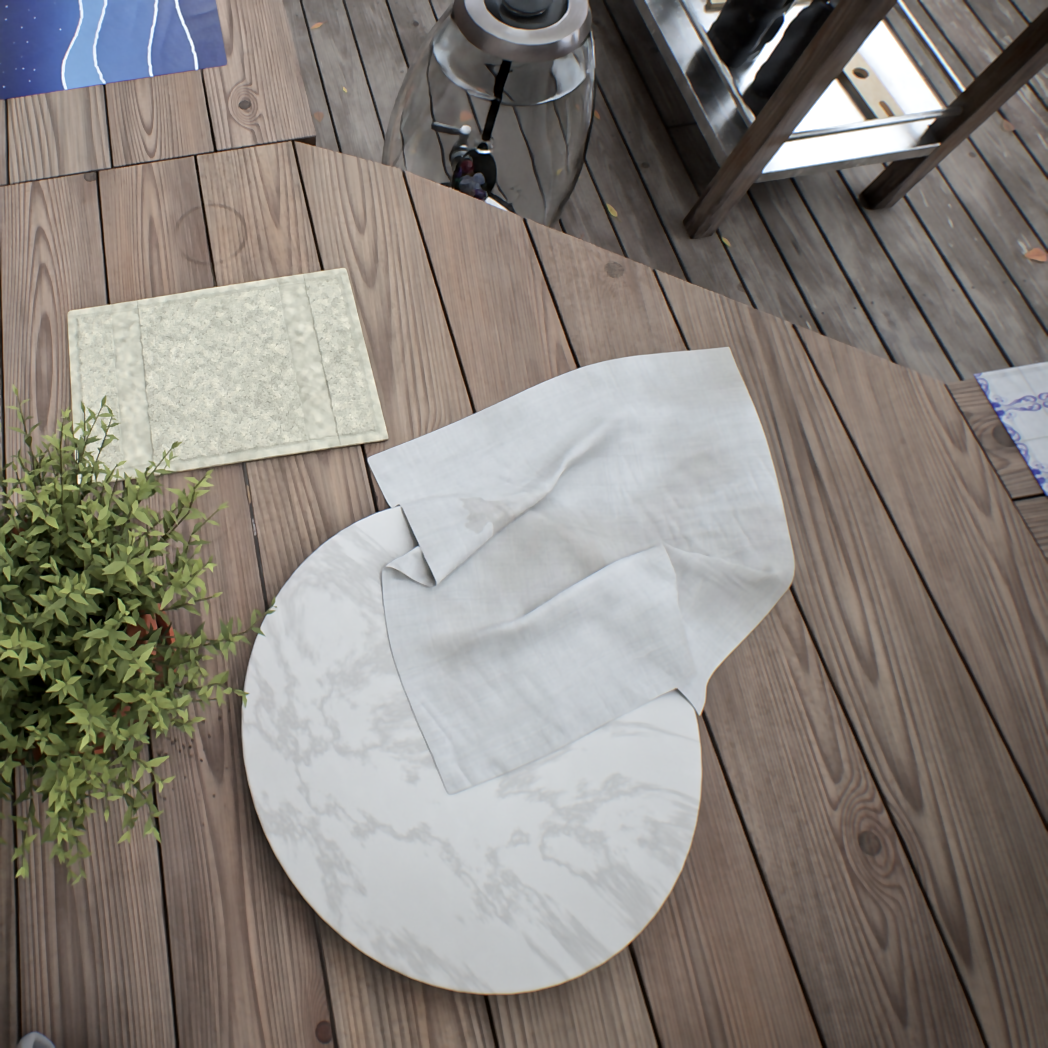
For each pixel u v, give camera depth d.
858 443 0.728
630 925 0.554
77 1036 0.566
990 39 2.118
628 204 1.938
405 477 0.730
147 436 0.752
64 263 0.843
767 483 0.714
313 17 2.243
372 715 0.618
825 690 0.642
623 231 1.906
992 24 2.141
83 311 0.813
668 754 0.598
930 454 0.721
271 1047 0.560
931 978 0.562
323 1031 0.562
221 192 0.874
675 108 2.060
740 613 0.668
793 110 1.507
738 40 1.748
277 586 0.694
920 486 0.709
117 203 0.873
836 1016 0.555
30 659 0.470
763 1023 0.555
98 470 0.524
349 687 0.627
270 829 0.588
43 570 0.508
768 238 1.883
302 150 0.894
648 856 0.571
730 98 1.769
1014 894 0.580
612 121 2.048
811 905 0.582
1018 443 0.721
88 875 0.608
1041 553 0.681
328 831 0.586
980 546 0.685
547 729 0.608
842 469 0.718
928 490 0.707
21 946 0.590
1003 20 2.146
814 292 1.818
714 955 0.572
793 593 0.677
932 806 0.606
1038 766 0.614
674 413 0.746
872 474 0.715
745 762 0.623
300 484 0.732
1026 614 0.661
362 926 0.560
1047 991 0.555
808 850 0.597
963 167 1.948
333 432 0.747
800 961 0.569
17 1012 0.575
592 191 1.958
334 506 0.722
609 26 2.189
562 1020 0.560
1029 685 0.638
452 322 0.796
